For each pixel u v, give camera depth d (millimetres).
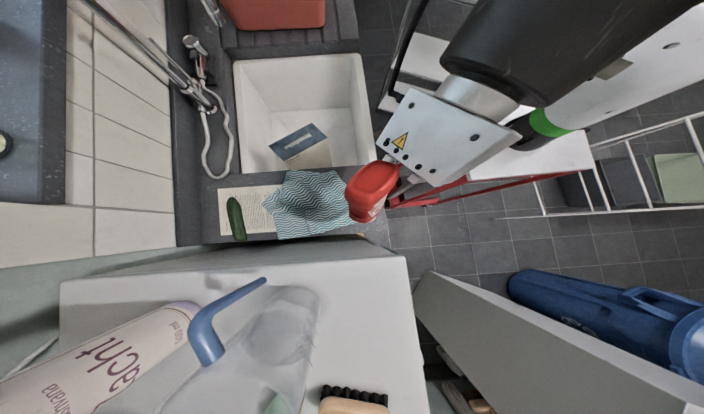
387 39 1520
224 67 502
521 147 448
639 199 1209
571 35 69
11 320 196
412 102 140
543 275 1197
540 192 1401
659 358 679
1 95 224
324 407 172
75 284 205
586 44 70
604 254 1358
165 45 434
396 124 162
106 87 305
